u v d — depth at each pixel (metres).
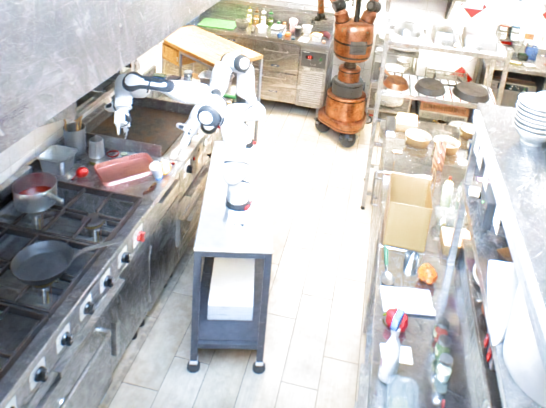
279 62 5.685
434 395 1.902
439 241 2.709
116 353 2.568
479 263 1.930
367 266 3.743
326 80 5.761
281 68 5.700
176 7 1.981
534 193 1.695
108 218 2.610
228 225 2.765
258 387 2.812
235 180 2.616
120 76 2.720
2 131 1.127
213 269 3.153
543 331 1.181
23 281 2.143
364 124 5.832
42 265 2.268
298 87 5.733
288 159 5.006
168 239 3.170
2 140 1.130
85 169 2.925
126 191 2.848
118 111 2.636
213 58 4.600
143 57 4.202
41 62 1.226
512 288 1.615
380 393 1.892
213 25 5.809
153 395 2.722
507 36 5.898
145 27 1.743
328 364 2.978
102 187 2.863
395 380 1.945
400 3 6.020
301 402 2.754
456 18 5.951
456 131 3.905
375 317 2.212
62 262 2.294
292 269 3.652
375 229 3.239
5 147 1.143
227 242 2.671
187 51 4.722
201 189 3.691
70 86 1.357
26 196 2.547
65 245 2.343
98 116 3.483
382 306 2.271
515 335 1.486
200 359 2.939
